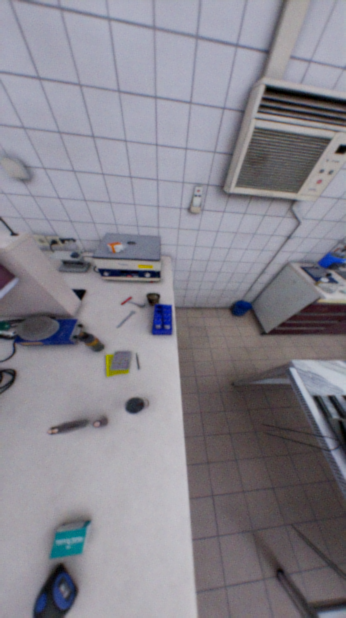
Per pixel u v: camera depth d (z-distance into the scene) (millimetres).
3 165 806
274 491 1049
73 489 436
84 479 450
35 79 623
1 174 865
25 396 576
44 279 628
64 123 722
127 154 823
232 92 672
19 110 685
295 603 726
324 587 827
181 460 496
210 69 623
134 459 488
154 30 554
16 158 814
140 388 629
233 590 799
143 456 494
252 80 650
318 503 1029
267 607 776
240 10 532
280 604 785
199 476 1066
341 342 1988
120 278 1052
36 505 412
